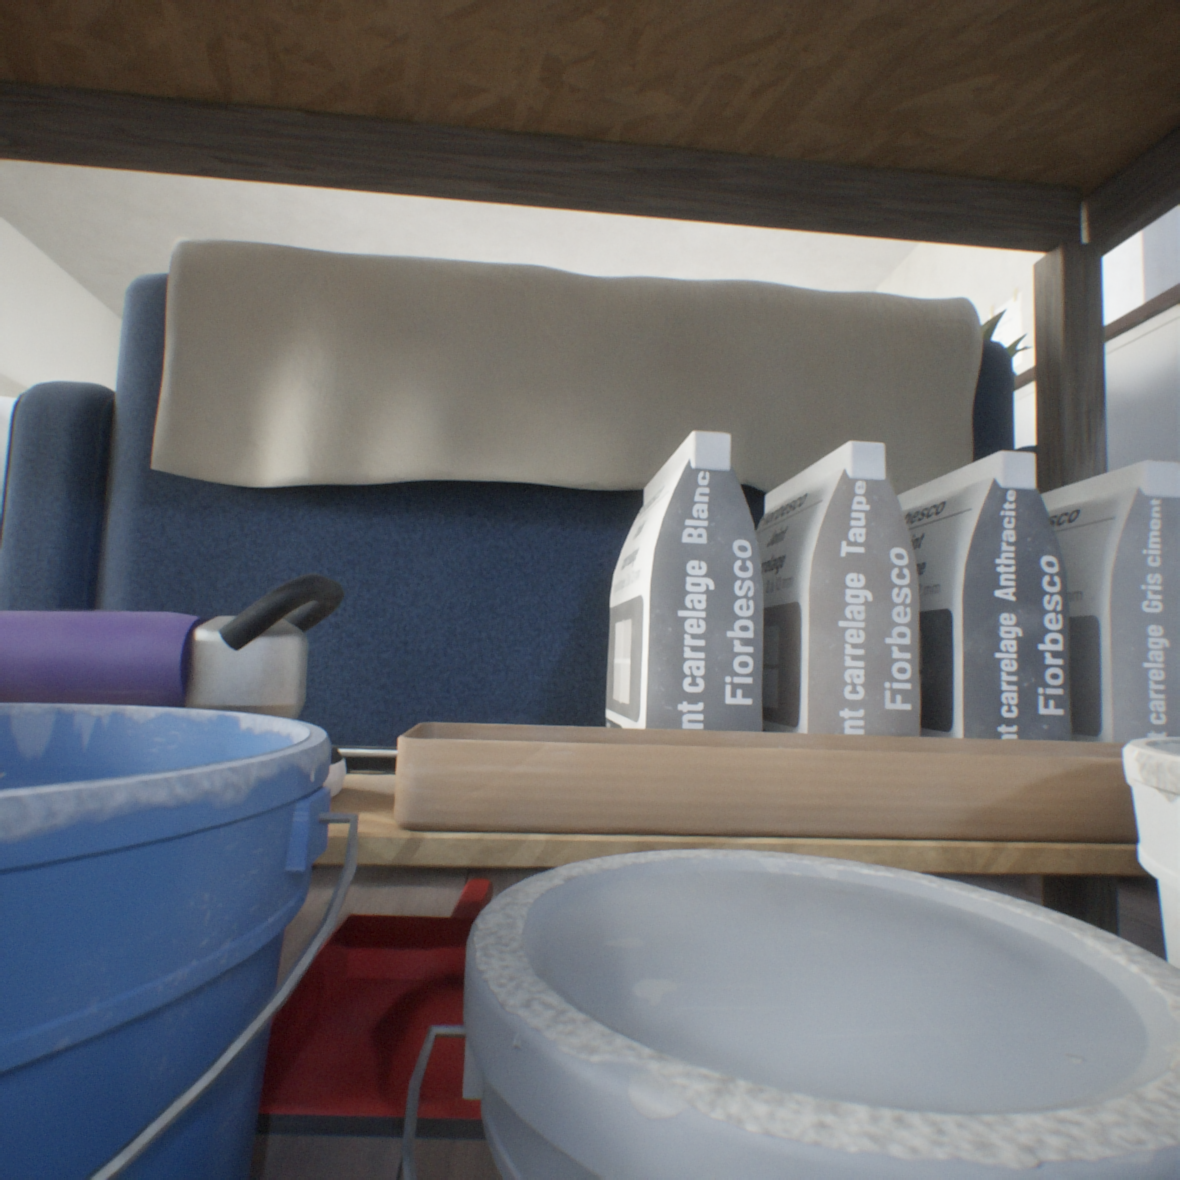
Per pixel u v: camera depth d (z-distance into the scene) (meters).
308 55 0.671
